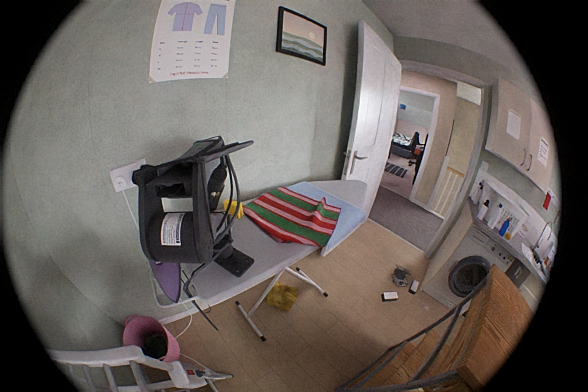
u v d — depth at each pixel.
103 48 0.179
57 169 0.233
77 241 0.358
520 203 0.402
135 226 0.550
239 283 0.409
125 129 0.395
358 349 0.780
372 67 0.822
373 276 1.348
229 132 0.657
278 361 0.747
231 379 0.598
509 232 0.406
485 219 0.625
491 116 0.530
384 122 1.254
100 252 0.454
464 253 0.756
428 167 2.220
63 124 0.200
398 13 0.558
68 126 0.222
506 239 0.404
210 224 0.204
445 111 1.639
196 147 0.303
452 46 0.534
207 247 0.188
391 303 1.072
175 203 0.640
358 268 1.444
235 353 0.772
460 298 0.739
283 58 0.617
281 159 0.895
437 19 0.343
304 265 1.490
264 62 0.582
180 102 0.482
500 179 0.621
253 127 0.713
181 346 0.729
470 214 0.773
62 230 0.291
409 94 3.543
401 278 1.214
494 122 0.477
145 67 0.335
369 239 1.796
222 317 1.001
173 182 0.167
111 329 0.462
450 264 0.866
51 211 0.235
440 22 0.353
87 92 0.228
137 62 0.305
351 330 0.924
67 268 0.313
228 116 0.621
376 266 1.449
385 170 4.010
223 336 0.871
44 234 0.203
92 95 0.249
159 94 0.420
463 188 1.009
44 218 0.203
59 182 0.252
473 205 0.806
